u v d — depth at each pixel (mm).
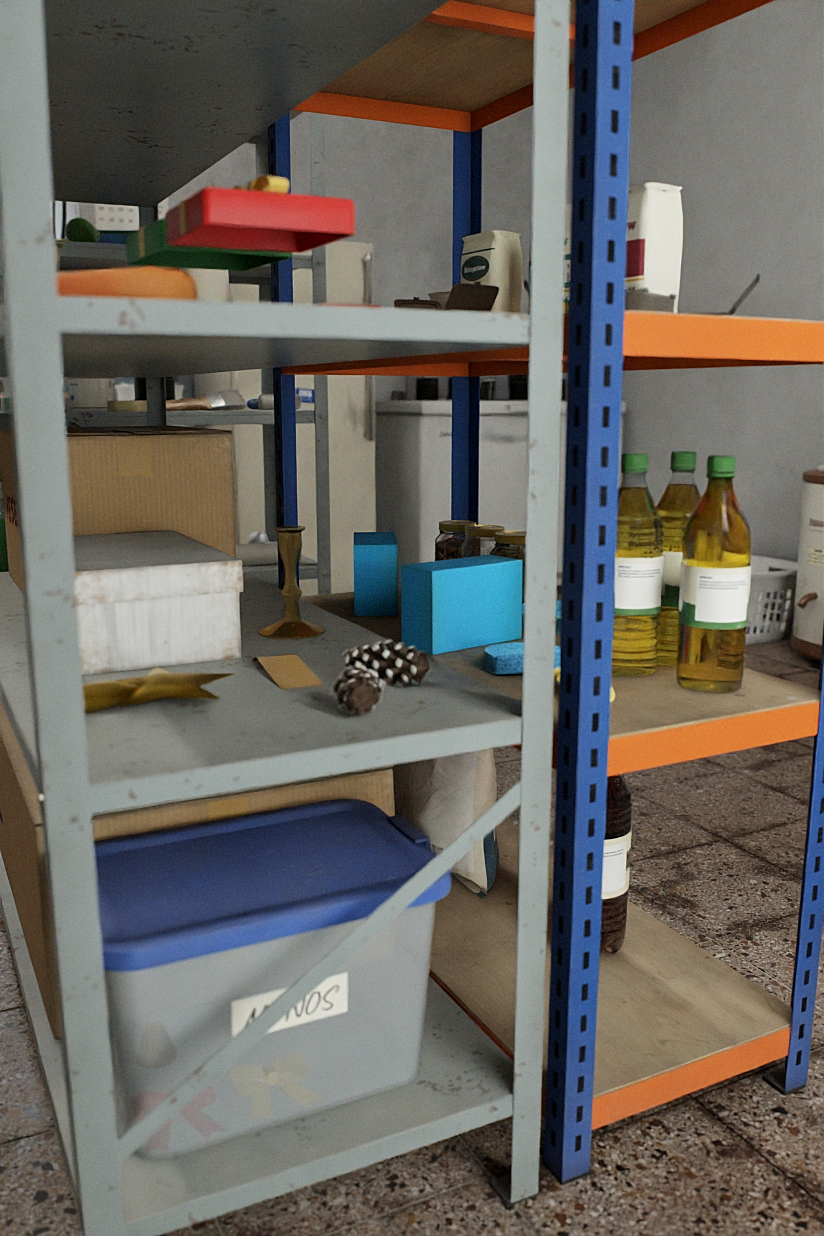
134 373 1963
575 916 1102
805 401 3892
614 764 1091
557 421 980
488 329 932
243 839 1176
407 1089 1122
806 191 3786
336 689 1034
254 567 2591
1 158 731
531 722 1029
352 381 4156
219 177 4406
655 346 1018
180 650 1227
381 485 4725
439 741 988
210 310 819
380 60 1549
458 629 1453
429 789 1690
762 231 3995
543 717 1035
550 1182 1175
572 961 1112
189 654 1233
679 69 4304
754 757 2594
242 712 1044
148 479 1548
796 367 3914
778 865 1988
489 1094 1114
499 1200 1148
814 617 3420
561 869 1111
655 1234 1097
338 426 4164
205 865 1110
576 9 950
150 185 2015
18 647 1318
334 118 4579
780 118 3857
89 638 1177
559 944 1128
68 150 1722
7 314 759
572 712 1066
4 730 1475
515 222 5071
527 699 1022
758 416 4110
